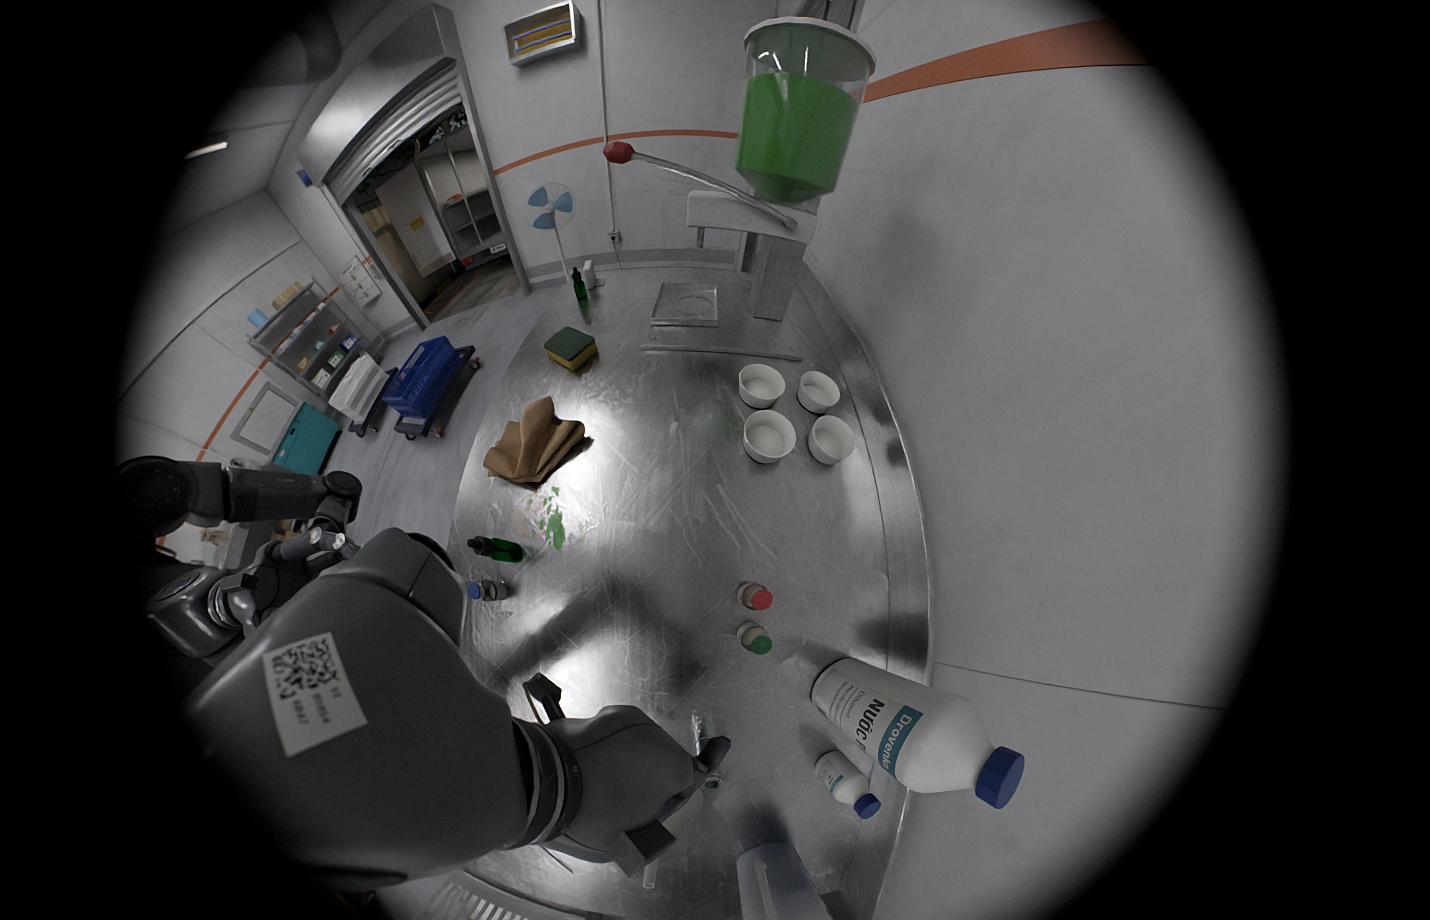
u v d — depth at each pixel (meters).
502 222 1.192
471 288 2.412
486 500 0.275
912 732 0.054
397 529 0.056
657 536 0.283
